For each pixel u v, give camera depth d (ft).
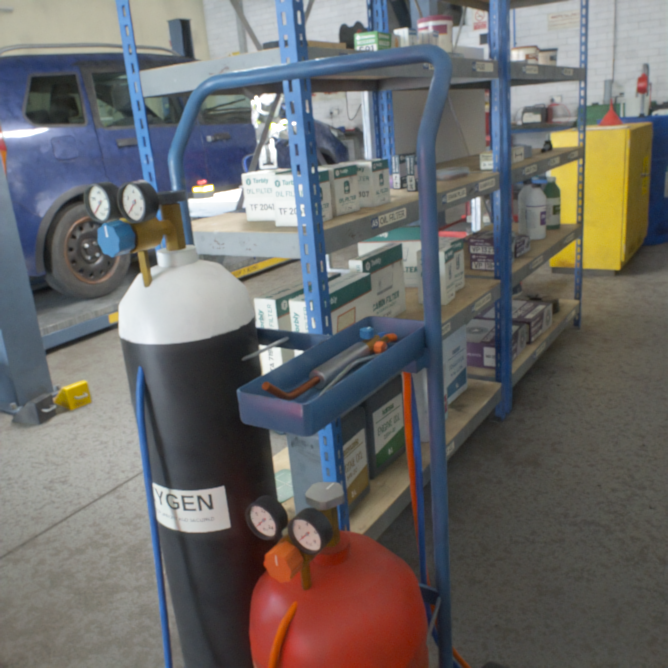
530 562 5.402
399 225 5.193
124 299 3.100
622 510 5.968
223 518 3.230
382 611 2.858
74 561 5.925
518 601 4.985
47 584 5.639
